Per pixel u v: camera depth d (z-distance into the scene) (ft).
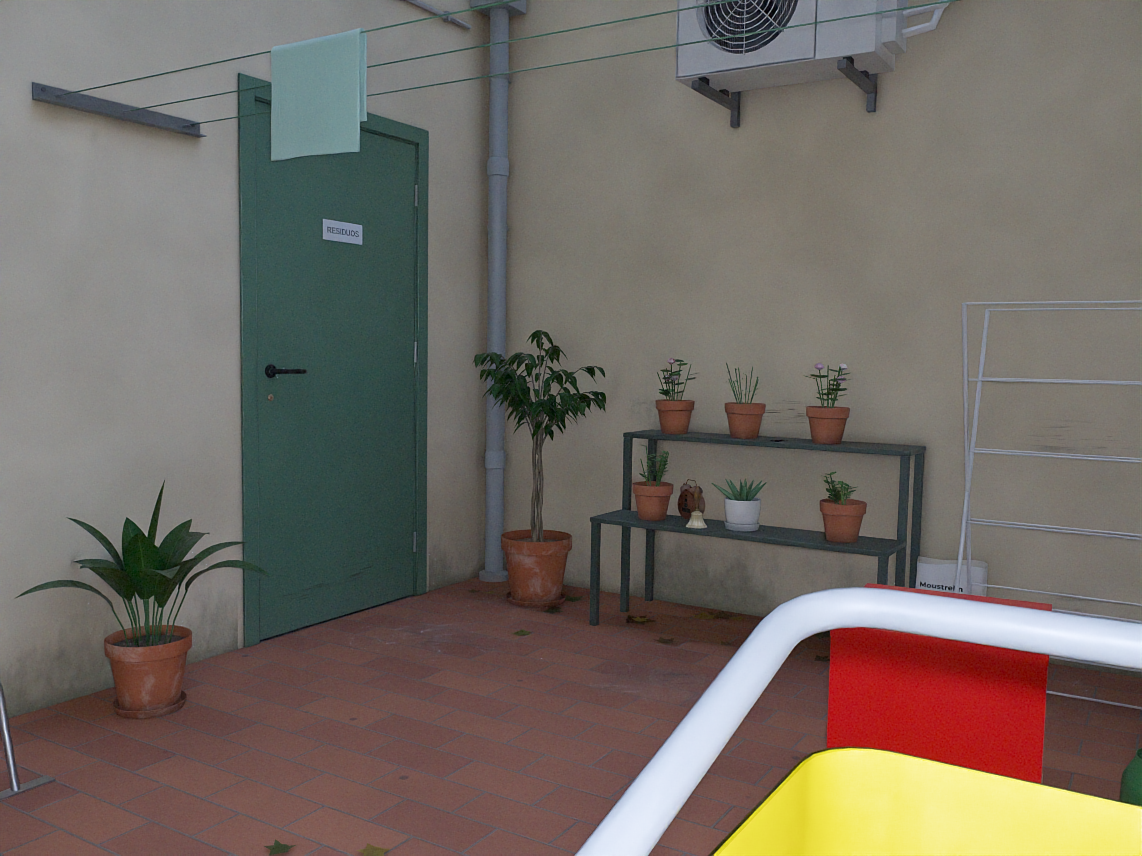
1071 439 11.765
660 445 14.629
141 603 10.881
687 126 14.103
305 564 12.920
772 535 12.127
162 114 10.742
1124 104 11.277
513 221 15.763
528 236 15.631
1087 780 8.686
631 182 14.622
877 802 1.851
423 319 14.575
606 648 12.332
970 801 1.768
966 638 1.844
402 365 14.308
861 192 12.880
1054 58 11.620
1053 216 11.724
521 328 15.805
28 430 9.705
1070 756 9.207
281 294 12.325
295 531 12.741
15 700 9.745
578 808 7.988
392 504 14.292
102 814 7.750
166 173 10.846
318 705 10.195
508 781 8.468
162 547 10.254
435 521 15.136
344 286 13.237
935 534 12.647
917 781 1.815
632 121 14.554
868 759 1.849
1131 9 11.186
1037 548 12.030
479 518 16.091
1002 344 12.100
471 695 10.568
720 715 1.613
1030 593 12.101
